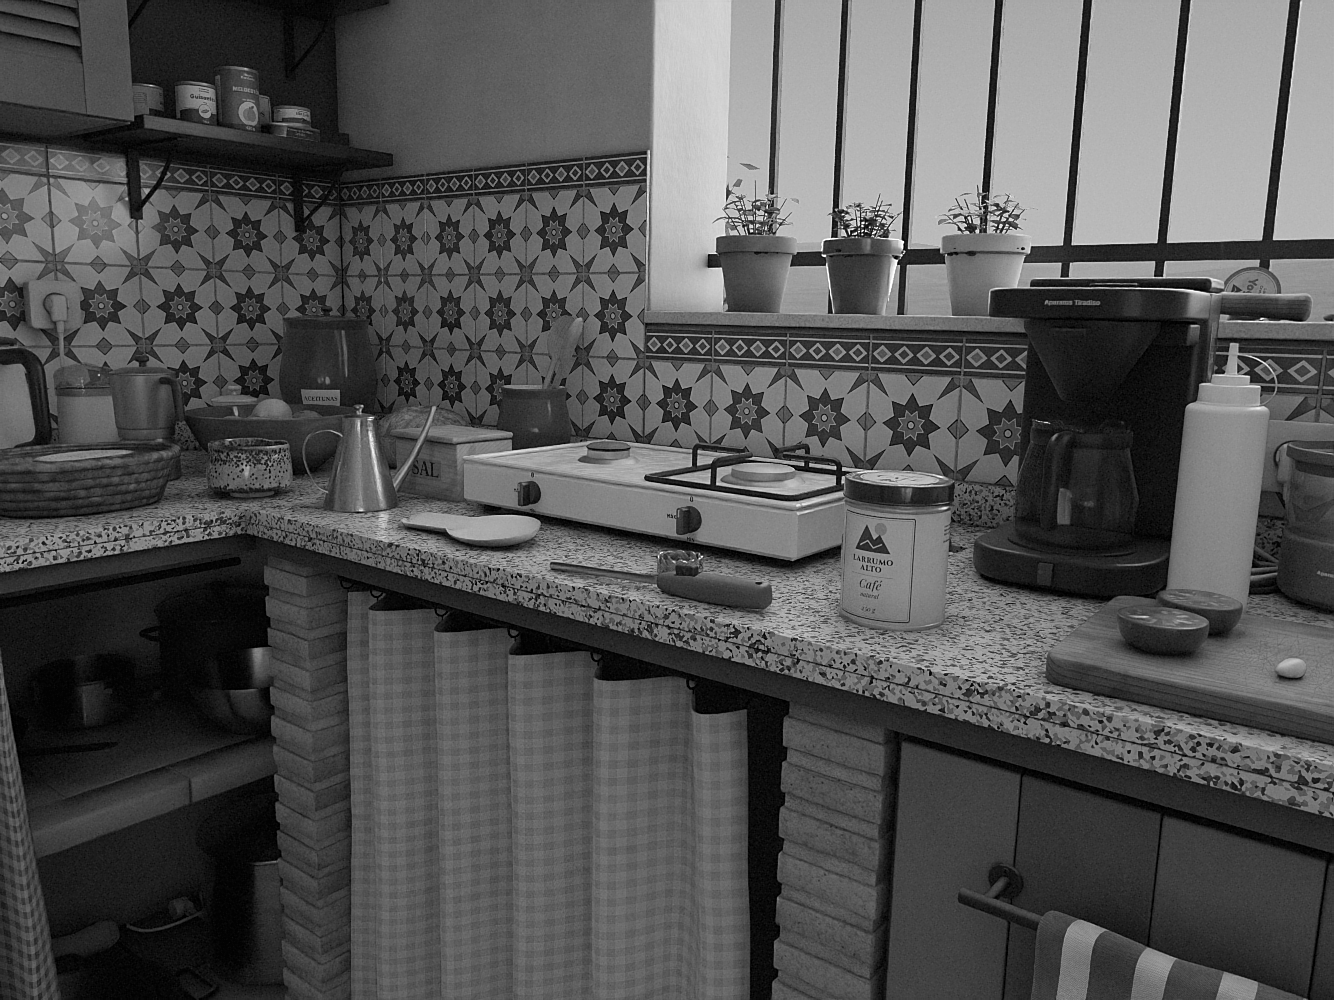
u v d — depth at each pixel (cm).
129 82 157.6
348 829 151.8
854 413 152.4
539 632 120.6
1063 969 75.4
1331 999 70.0
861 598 94.3
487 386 200.1
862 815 90.9
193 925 204.3
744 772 105.1
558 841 123.9
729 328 165.2
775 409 160.6
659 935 117.8
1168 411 113.4
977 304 142.9
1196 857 74.2
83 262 182.9
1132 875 77.1
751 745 171.5
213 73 197.7
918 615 93.2
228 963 186.3
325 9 205.2
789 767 95.1
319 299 220.3
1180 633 79.0
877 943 92.5
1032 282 119.9
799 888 96.2
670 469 140.7
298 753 147.9
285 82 209.3
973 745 82.8
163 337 195.5
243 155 195.1
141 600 198.2
